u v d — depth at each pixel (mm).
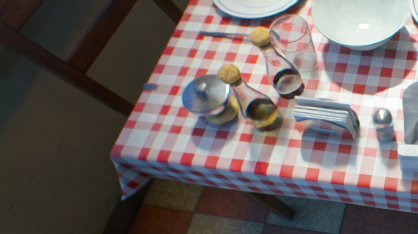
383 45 774
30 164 1028
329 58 763
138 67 1337
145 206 1422
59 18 1051
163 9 1090
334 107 634
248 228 1376
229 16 819
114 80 1249
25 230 1038
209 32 797
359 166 659
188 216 1401
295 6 827
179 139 691
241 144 684
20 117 989
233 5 808
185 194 1438
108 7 929
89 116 1179
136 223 1394
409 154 582
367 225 1370
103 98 939
